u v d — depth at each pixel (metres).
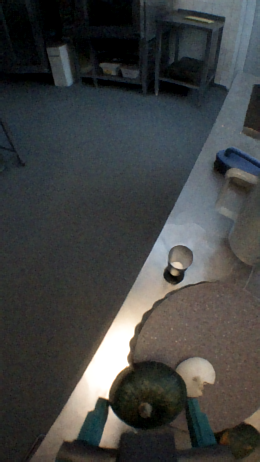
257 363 0.304
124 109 2.111
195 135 1.886
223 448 0.097
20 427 0.888
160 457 0.080
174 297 0.367
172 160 1.739
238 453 0.228
